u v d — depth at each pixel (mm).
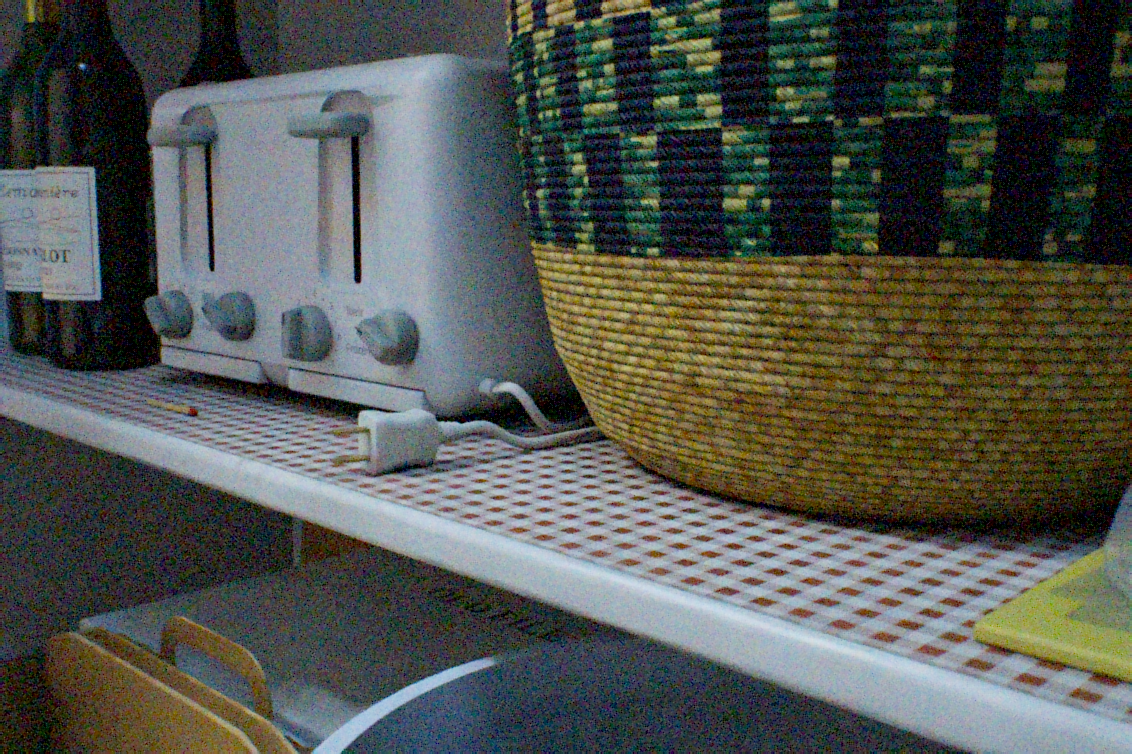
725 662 334
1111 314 359
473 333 566
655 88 391
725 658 334
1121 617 308
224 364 693
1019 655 296
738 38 365
